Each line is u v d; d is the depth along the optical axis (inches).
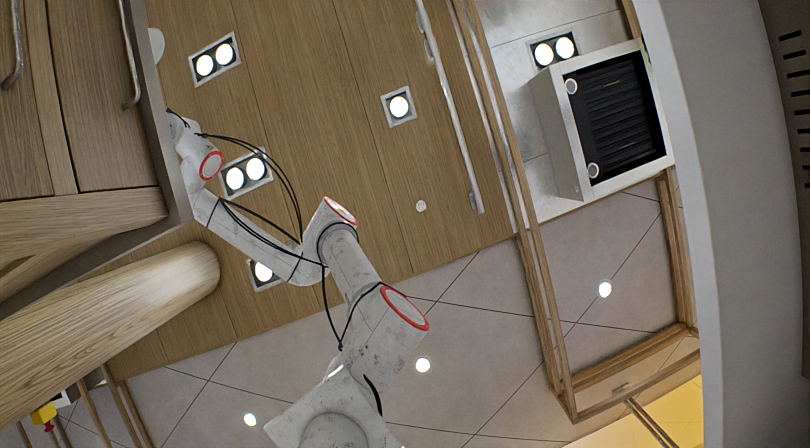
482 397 98.63
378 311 27.85
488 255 94.36
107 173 19.76
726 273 24.91
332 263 36.41
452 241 89.73
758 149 23.76
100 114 19.96
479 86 84.53
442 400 98.84
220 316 92.71
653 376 81.20
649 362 97.22
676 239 88.16
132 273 61.41
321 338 97.36
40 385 36.27
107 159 19.98
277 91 86.38
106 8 21.79
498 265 94.60
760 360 25.74
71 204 16.33
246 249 40.12
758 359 25.73
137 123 23.77
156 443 102.63
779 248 24.61
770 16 21.66
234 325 92.90
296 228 89.90
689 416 86.24
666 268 94.12
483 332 96.58
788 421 26.50
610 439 94.21
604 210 92.67
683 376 97.72
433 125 86.85
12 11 12.20
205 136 37.27
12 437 105.76
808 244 23.55
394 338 27.31
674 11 22.82
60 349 40.36
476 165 87.71
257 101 86.68
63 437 102.43
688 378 97.80
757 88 23.21
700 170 24.15
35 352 36.17
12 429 105.26
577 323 96.06
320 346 97.61
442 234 89.58
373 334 27.62
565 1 82.87
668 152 73.00
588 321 95.98
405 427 99.90
